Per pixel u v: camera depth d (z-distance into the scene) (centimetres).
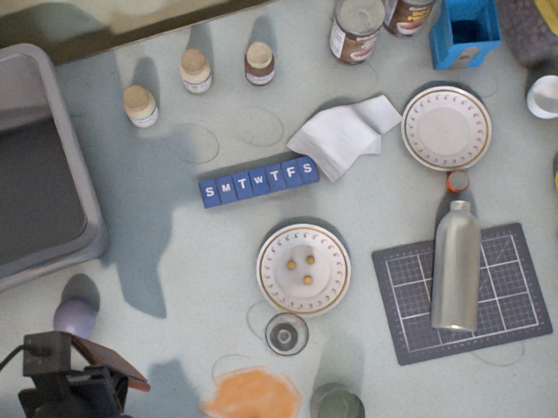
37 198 101.4
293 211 101.3
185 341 96.9
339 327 97.4
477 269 93.5
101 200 101.7
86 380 66.5
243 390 95.3
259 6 109.1
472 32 107.5
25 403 67.7
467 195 101.9
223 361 96.3
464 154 102.3
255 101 105.3
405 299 98.0
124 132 104.1
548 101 104.6
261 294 98.5
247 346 96.8
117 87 105.8
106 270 99.3
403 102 105.3
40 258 79.5
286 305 96.8
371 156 103.3
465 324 90.9
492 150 103.5
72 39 110.1
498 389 95.4
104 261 99.6
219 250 99.9
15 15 98.9
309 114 104.8
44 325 97.4
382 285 98.5
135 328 97.4
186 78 100.6
